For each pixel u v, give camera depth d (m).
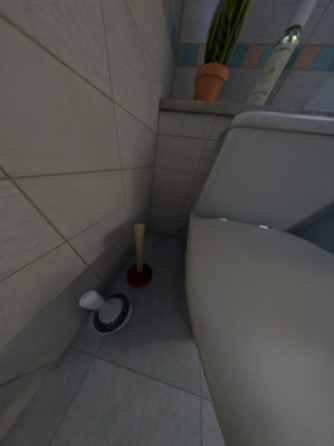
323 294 0.158
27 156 0.115
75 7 0.112
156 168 0.489
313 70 0.312
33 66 0.100
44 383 0.252
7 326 0.149
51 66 0.110
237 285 0.155
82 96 0.143
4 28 0.082
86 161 0.178
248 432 0.070
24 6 0.087
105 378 0.267
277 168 0.258
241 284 0.157
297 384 0.087
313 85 0.327
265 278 0.170
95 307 0.178
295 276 0.181
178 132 0.384
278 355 0.100
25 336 0.178
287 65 0.315
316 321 0.127
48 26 0.100
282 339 0.110
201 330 0.114
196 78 0.312
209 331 0.111
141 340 0.330
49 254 0.171
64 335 0.274
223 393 0.083
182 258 0.628
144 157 0.367
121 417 0.230
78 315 0.304
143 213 0.563
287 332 0.115
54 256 0.180
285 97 0.352
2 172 0.104
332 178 0.249
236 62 0.330
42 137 0.121
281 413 0.076
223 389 0.084
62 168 0.149
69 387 0.252
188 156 0.428
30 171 0.120
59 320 0.240
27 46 0.094
